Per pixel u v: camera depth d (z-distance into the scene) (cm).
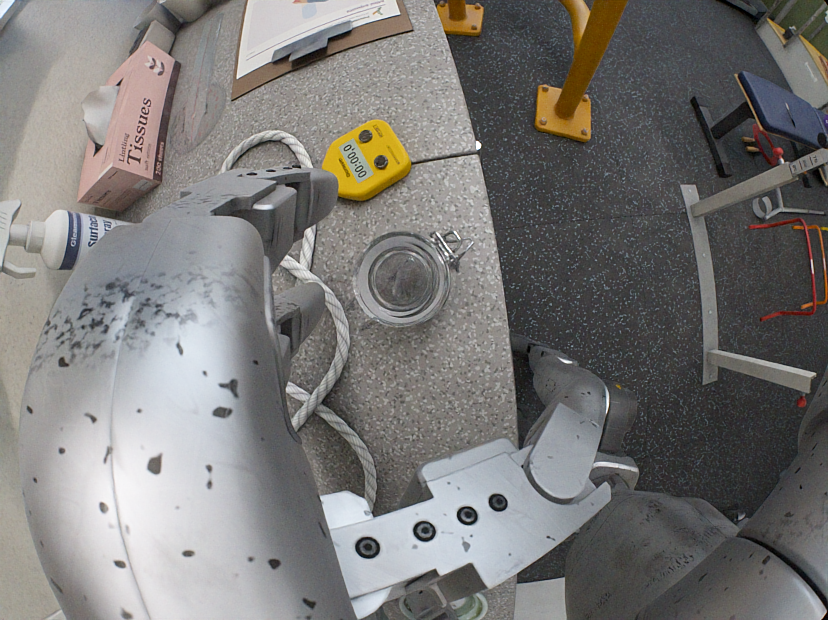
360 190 24.5
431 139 25.0
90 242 23.0
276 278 28.0
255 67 28.1
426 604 17.3
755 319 86.7
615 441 38.7
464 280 24.9
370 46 25.8
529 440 7.9
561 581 103.1
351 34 25.8
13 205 12.8
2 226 11.5
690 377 95.8
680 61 86.9
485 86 108.9
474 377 24.9
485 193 24.4
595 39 55.0
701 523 14.9
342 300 26.8
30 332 19.2
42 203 20.4
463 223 24.7
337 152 24.8
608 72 97.4
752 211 84.7
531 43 103.6
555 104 100.5
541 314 108.4
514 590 24.4
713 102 84.9
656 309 99.2
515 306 110.1
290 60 25.6
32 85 11.9
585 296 105.0
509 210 109.5
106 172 23.6
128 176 26.6
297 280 26.4
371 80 25.8
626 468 34.3
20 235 14.2
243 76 28.5
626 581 15.4
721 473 89.7
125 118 23.7
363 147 24.4
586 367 105.4
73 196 25.8
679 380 97.1
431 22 24.5
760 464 82.4
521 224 108.8
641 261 100.0
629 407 40.4
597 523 25.7
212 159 29.6
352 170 24.5
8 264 12.6
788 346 79.8
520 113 106.8
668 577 11.7
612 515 24.0
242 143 27.5
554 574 107.2
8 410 13.6
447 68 24.5
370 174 24.3
